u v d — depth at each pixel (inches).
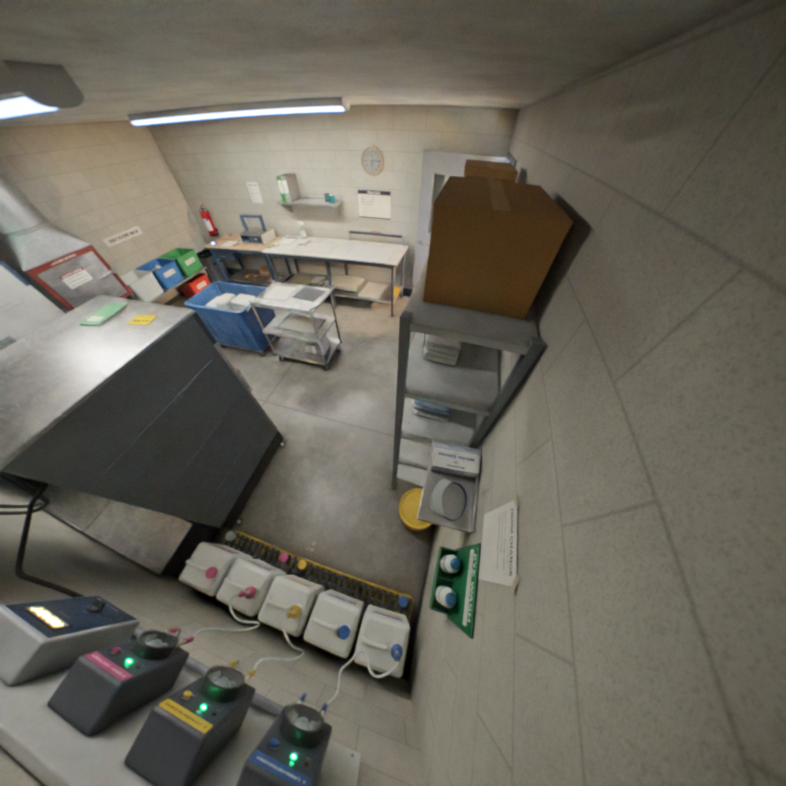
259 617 50.54
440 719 27.74
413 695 43.98
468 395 40.30
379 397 113.34
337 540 76.82
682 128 12.24
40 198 92.63
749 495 7.09
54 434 32.16
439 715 28.44
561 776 10.61
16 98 19.15
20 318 61.30
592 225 20.71
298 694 35.54
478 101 67.85
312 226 145.59
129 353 40.88
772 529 6.37
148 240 136.74
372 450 97.12
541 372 26.43
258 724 26.19
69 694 19.47
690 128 11.72
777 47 8.13
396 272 156.45
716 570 7.44
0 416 31.97
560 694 12.27
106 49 17.13
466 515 38.73
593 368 17.24
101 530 64.12
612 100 20.30
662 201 13.05
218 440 65.14
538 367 27.52
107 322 47.19
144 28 14.13
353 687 42.76
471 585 30.02
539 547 18.61
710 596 7.40
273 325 110.69
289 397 112.86
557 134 34.96
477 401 39.55
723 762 5.94
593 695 10.43
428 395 40.22
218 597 52.41
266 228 148.29
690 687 7.18
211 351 56.89
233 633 46.90
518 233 22.90
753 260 8.17
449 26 15.23
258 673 37.19
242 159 123.68
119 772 16.67
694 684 7.10
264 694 32.85
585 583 13.02
